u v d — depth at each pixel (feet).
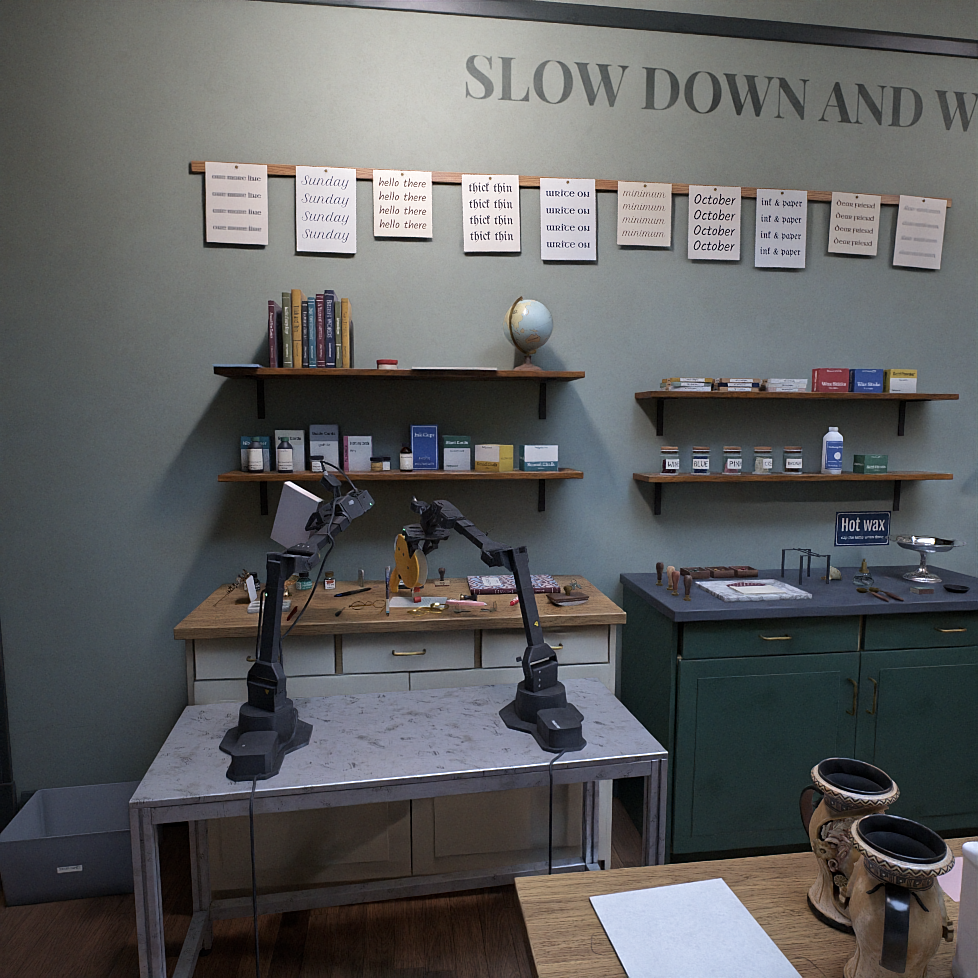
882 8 8.259
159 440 7.721
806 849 7.607
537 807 6.924
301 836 6.642
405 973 5.966
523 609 5.784
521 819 6.915
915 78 8.403
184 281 7.581
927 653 7.324
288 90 7.512
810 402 8.666
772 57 8.151
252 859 4.527
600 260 8.142
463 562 8.310
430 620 6.490
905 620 7.248
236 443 7.831
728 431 8.567
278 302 7.730
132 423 7.665
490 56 7.744
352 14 7.513
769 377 8.562
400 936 6.402
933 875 2.512
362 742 5.334
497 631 6.689
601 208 8.080
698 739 7.073
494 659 6.714
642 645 7.858
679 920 3.157
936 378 8.854
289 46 7.466
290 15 7.435
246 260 7.640
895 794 3.039
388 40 7.589
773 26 8.023
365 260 7.803
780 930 3.116
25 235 7.328
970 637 7.372
